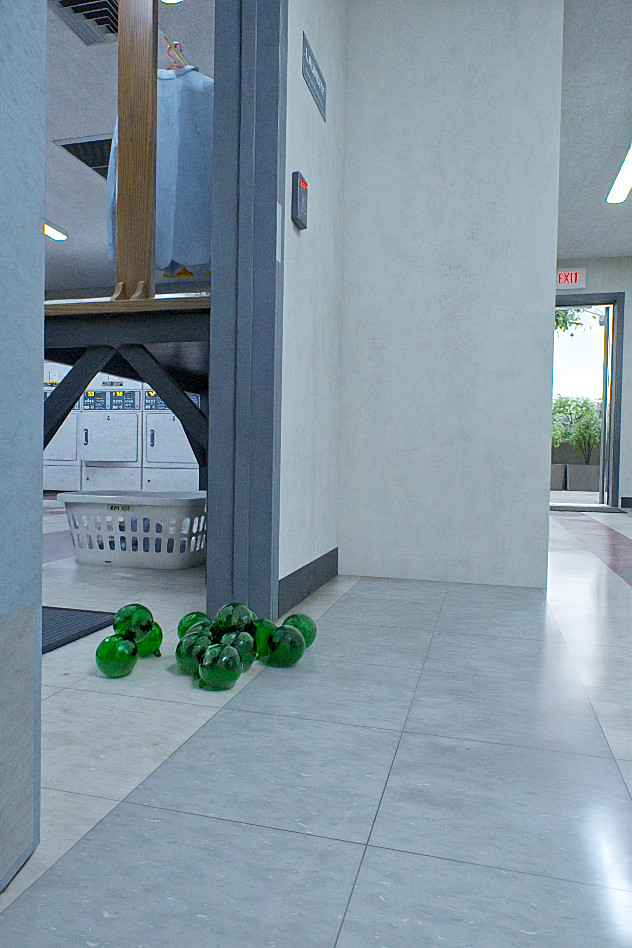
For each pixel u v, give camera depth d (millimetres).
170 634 1509
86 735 959
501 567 2187
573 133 3910
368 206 2280
